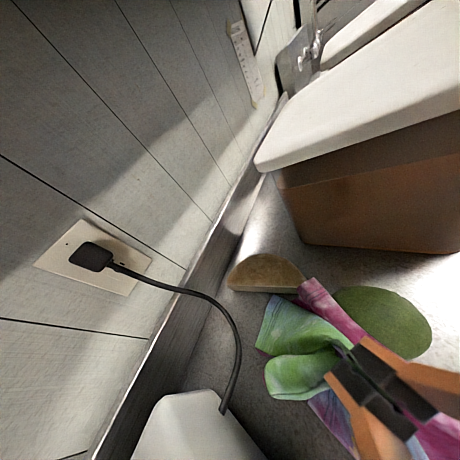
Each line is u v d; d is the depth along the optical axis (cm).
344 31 25.6
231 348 21.7
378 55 12.6
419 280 14.6
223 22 35.6
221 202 36.2
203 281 26.8
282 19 66.3
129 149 20.8
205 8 31.1
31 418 14.6
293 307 18.5
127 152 20.6
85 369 17.6
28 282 14.3
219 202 35.6
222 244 30.7
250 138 46.4
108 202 19.0
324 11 74.7
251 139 46.9
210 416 14.6
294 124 14.9
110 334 19.4
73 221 16.6
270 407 15.7
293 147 11.8
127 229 20.7
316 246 23.0
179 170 27.0
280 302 20.4
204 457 10.7
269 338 17.3
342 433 10.7
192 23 28.7
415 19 12.2
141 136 21.9
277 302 20.6
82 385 17.4
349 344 8.3
